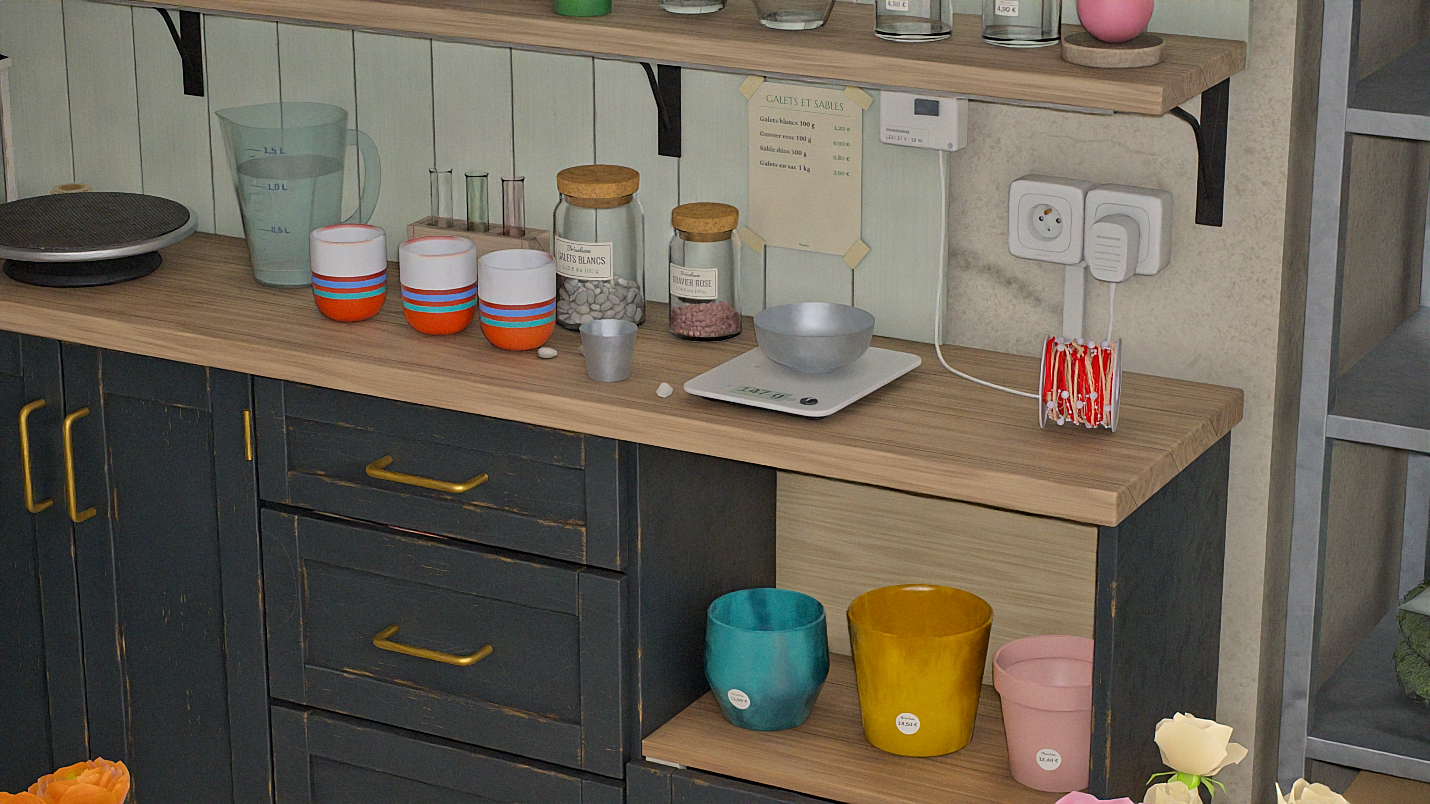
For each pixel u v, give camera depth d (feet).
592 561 10.388
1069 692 9.987
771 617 10.885
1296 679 10.633
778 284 10.975
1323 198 10.098
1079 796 3.753
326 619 11.071
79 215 11.704
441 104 11.462
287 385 10.816
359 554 10.873
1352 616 11.605
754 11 10.353
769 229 10.918
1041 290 10.615
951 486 9.561
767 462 9.864
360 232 11.105
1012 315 10.696
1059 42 9.850
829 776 10.307
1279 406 10.376
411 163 11.603
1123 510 9.368
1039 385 10.296
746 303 11.058
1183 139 10.207
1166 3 9.973
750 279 11.022
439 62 11.414
